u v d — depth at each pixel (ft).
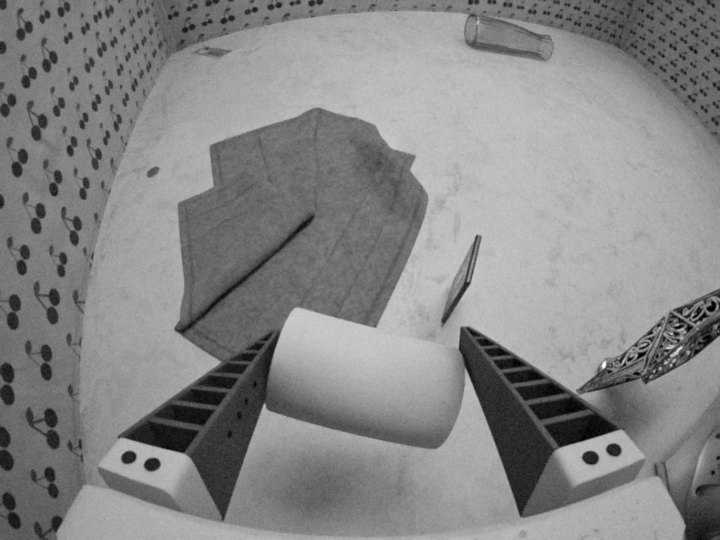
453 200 1.155
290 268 1.020
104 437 0.742
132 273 1.029
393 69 1.658
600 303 0.943
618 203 1.174
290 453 0.762
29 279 0.671
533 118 1.451
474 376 0.402
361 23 2.102
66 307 0.849
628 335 0.879
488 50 1.888
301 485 0.721
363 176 1.193
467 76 1.642
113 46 1.168
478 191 1.178
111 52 1.160
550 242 1.066
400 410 0.395
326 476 0.734
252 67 1.739
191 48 2.074
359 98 1.491
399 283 0.997
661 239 1.080
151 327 0.930
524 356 0.873
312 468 0.744
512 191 1.182
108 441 0.737
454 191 1.177
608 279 0.987
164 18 1.758
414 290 0.985
